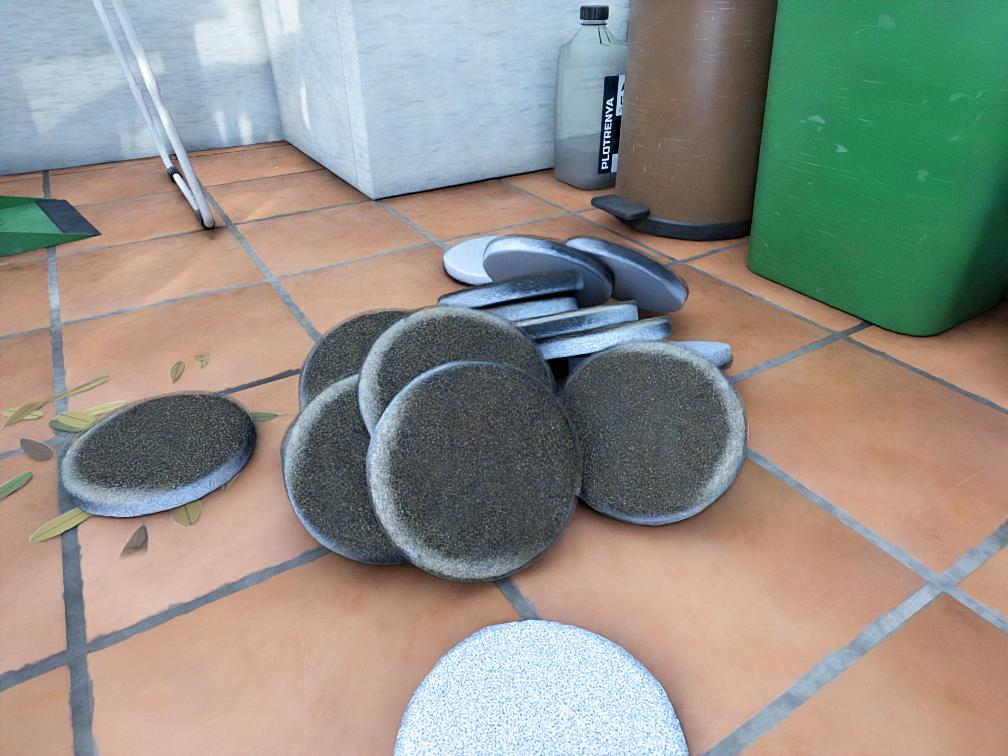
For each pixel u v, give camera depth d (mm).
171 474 500
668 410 492
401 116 1096
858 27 645
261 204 1128
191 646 397
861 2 635
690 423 484
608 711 339
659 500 466
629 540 468
